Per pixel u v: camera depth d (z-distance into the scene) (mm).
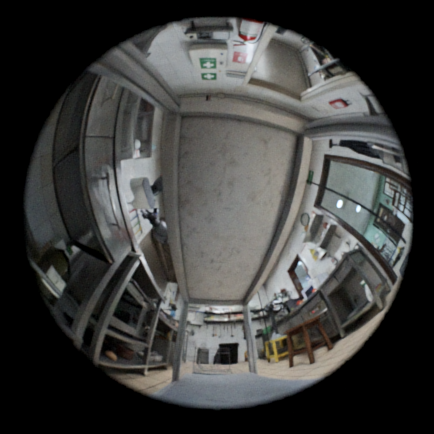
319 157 1548
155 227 840
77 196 254
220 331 2110
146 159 1471
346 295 637
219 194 374
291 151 308
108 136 266
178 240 420
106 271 325
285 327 1179
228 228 427
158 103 164
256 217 409
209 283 581
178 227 412
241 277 559
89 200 253
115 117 255
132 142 799
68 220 307
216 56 415
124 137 784
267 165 332
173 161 293
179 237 432
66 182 218
